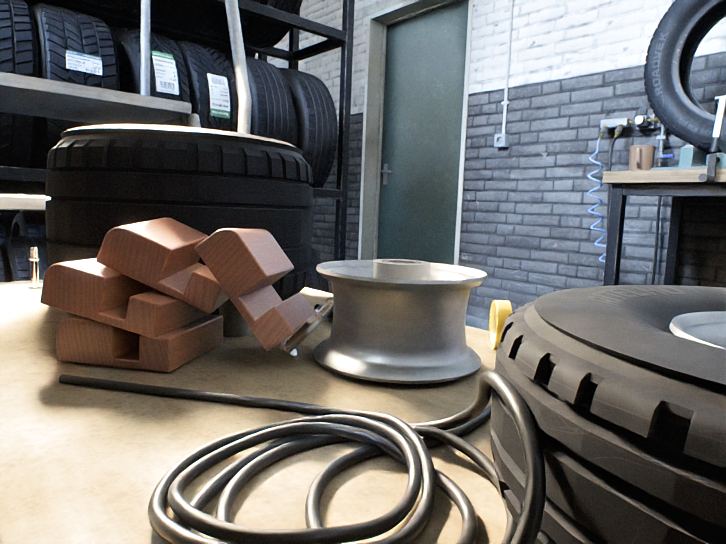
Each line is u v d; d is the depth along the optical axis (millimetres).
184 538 154
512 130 2846
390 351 331
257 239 369
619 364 137
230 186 464
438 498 201
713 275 2152
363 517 187
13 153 1533
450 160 3380
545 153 2705
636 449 120
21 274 1600
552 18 2642
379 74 3785
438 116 3440
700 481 107
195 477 205
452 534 179
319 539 159
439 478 208
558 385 144
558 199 2659
